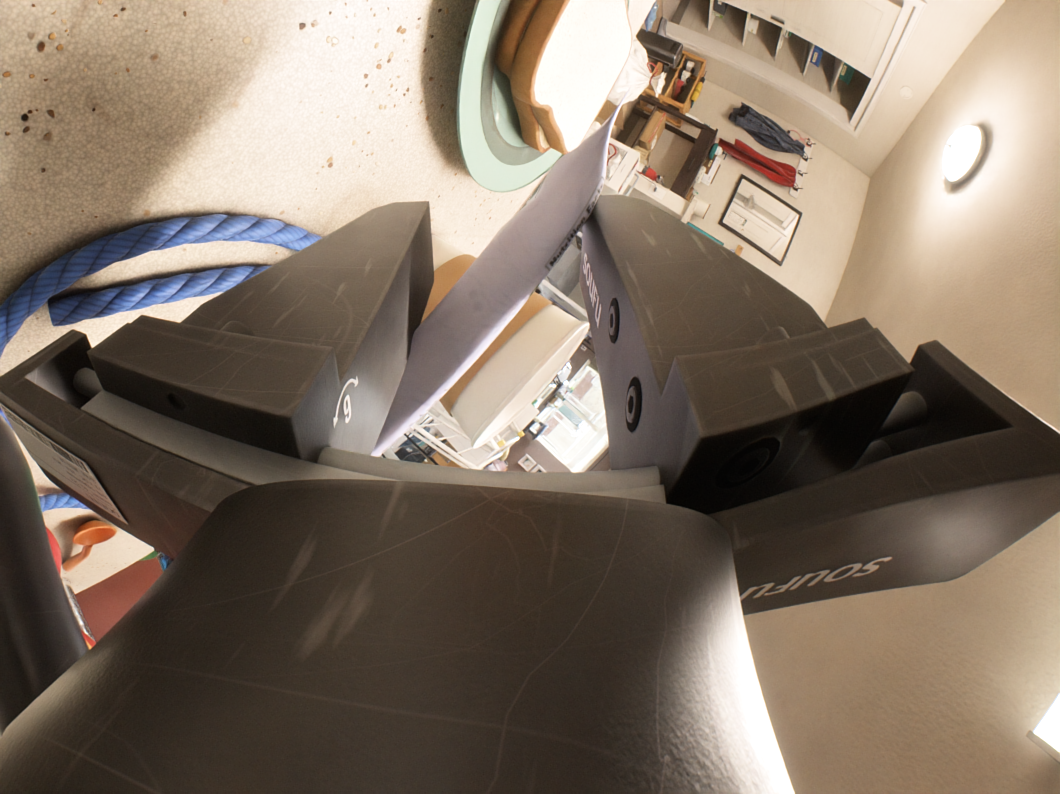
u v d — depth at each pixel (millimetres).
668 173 2786
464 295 90
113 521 51
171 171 154
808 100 1840
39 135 123
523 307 194
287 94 166
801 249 1758
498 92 232
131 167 145
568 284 3129
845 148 1605
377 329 69
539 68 188
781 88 2063
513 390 164
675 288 53
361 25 170
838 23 1251
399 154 217
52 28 113
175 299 168
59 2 110
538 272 85
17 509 55
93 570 295
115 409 53
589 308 86
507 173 257
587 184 85
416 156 225
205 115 152
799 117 2019
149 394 51
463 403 184
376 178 215
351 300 74
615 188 2234
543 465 6183
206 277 175
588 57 214
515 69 196
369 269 84
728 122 2586
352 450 57
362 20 169
